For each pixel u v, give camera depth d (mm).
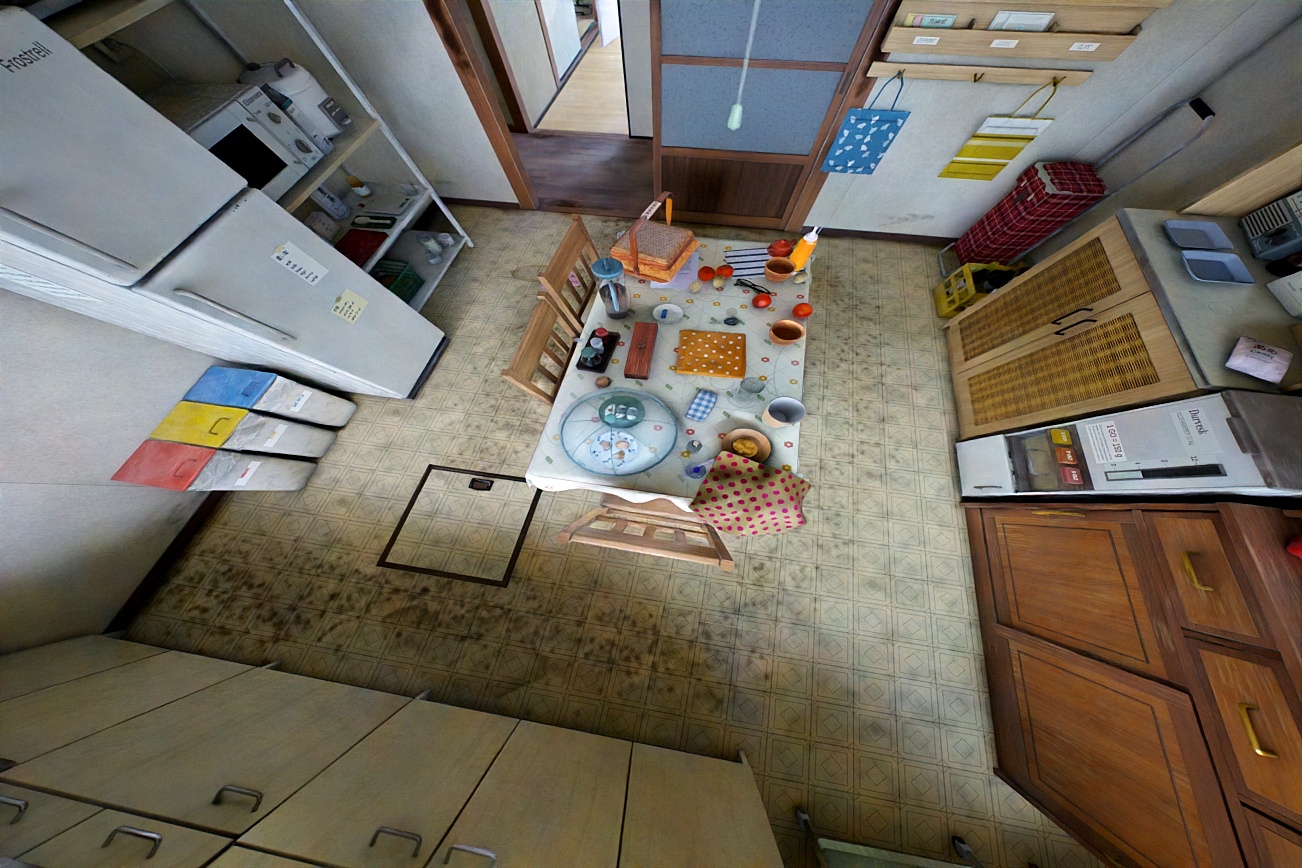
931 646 1339
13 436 1087
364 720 1089
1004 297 1560
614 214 2426
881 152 1709
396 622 1405
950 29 1263
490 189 2326
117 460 1302
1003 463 1367
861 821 1142
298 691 1176
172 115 1087
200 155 912
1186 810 788
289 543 1541
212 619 1422
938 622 1371
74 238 761
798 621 1381
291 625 1408
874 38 1353
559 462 977
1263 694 717
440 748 1022
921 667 1312
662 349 1131
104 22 853
